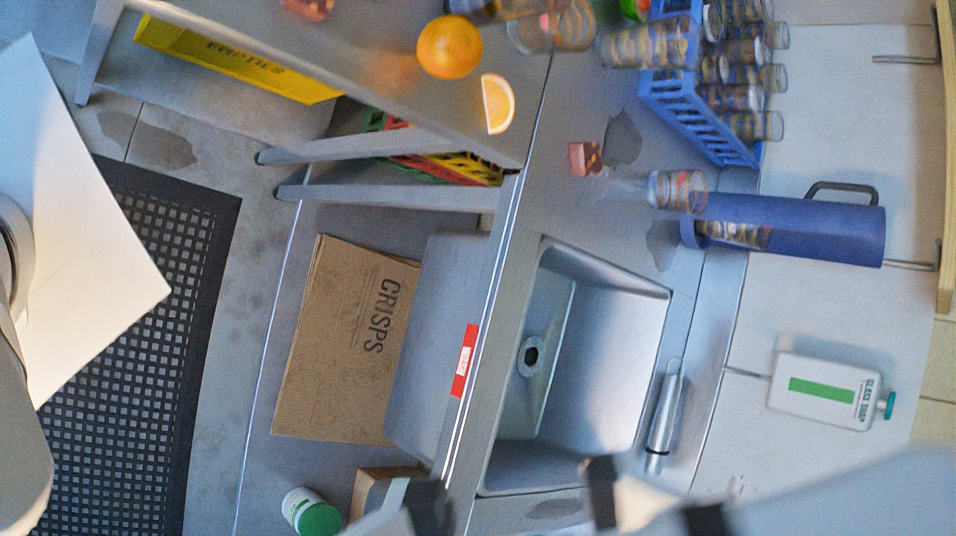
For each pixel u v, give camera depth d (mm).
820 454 900
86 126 1066
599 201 879
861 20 946
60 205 474
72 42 745
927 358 787
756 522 86
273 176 1425
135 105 1142
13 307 387
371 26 574
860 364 883
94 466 1150
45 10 693
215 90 990
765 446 986
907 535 67
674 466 1105
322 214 1334
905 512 72
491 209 825
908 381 804
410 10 603
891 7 851
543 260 1046
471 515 781
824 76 1022
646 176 965
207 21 454
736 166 1143
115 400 1192
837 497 84
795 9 1022
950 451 81
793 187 1049
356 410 1451
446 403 863
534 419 1224
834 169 986
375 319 1458
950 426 724
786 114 1082
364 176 1397
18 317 410
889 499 77
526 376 1183
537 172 776
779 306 1030
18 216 429
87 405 1135
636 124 927
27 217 449
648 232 989
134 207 1178
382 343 1482
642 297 1120
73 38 745
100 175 501
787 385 896
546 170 788
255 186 1395
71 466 1105
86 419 1134
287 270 1291
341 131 1335
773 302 1041
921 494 74
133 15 843
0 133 413
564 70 788
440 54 558
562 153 806
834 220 836
